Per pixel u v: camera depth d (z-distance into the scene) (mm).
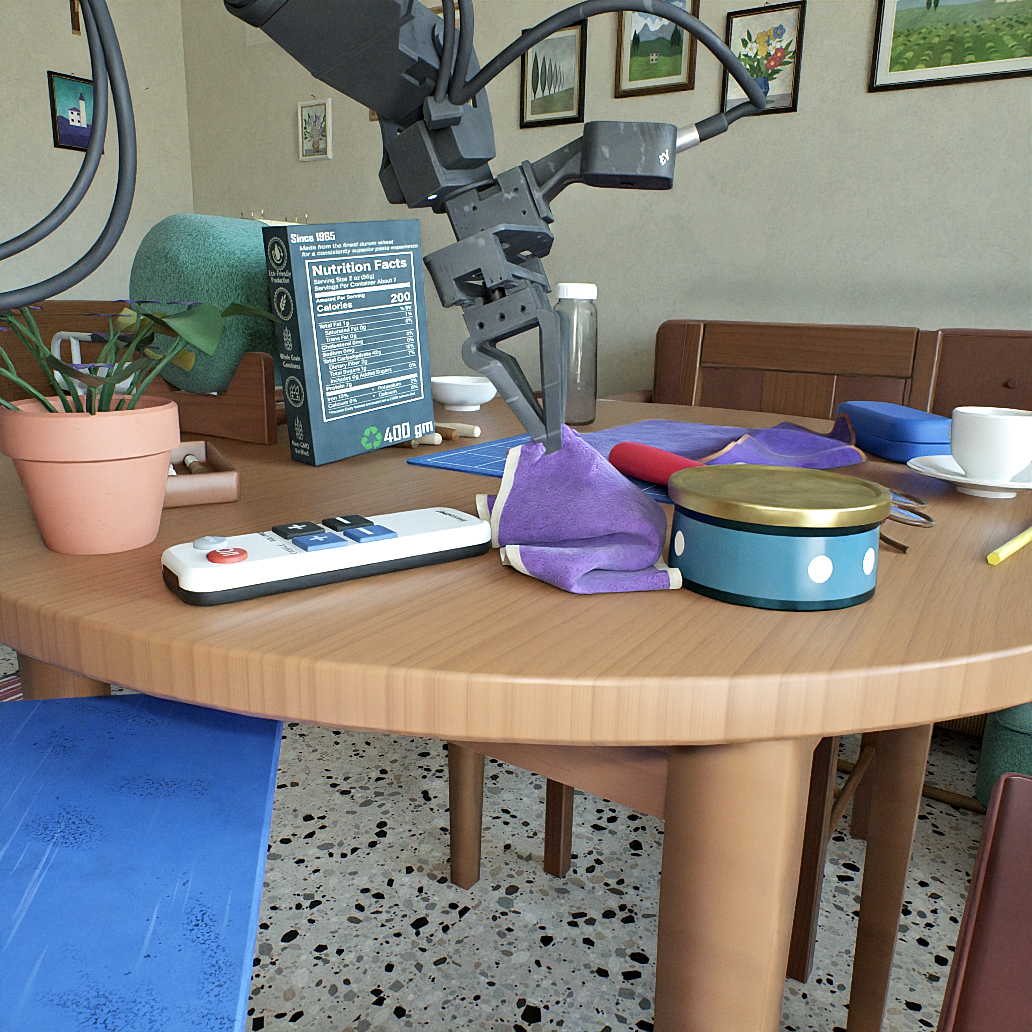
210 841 375
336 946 1223
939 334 1324
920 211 2319
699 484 444
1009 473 653
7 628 409
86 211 3496
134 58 3568
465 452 790
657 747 424
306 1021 1096
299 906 1301
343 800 1575
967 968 569
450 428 863
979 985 550
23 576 432
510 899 1325
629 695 331
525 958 1208
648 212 2735
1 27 3139
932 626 390
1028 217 2190
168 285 804
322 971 1177
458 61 407
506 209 458
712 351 1523
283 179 3564
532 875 1382
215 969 305
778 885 396
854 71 2344
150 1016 284
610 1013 1118
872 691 346
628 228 2781
